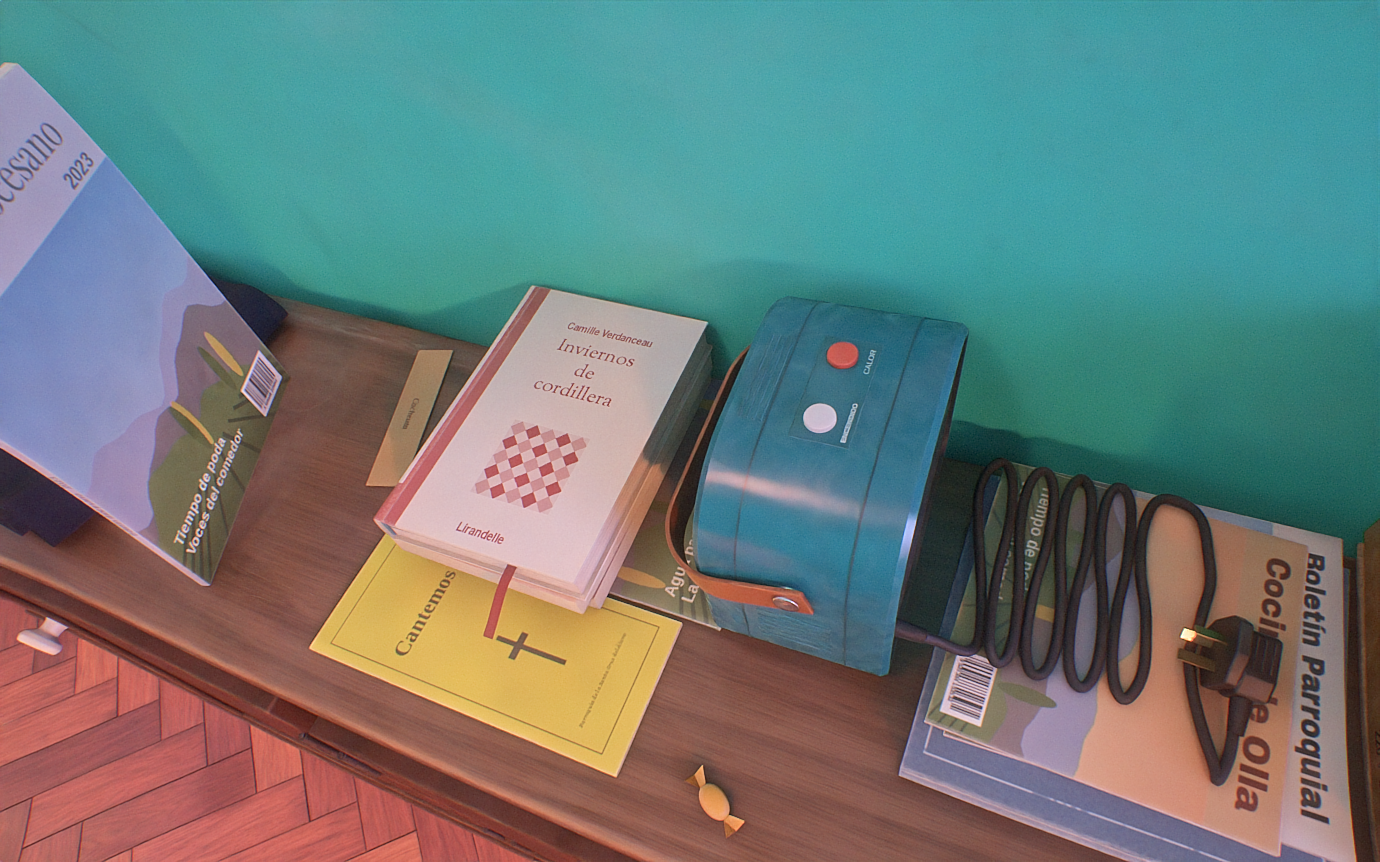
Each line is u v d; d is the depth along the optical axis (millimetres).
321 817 1213
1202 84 345
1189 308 442
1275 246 392
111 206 537
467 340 779
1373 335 410
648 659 535
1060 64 363
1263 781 426
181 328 600
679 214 533
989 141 408
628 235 569
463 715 536
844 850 462
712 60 431
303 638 584
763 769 492
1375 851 425
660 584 564
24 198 480
